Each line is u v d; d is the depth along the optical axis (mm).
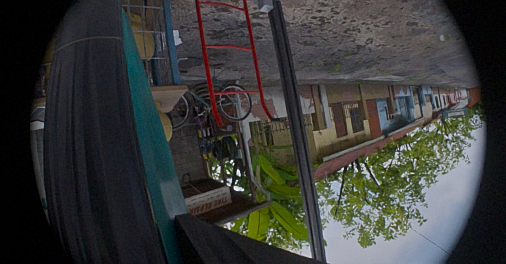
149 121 75
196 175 6766
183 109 6619
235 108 4239
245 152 4261
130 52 73
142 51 906
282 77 515
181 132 6629
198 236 52
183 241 54
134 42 89
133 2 805
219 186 5972
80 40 57
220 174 10660
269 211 8384
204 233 56
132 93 62
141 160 50
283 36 513
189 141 6745
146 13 907
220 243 54
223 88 3184
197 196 3646
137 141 52
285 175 7096
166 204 58
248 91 1245
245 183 8410
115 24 65
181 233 56
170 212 60
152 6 807
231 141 4243
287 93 517
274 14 501
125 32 74
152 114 94
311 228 521
